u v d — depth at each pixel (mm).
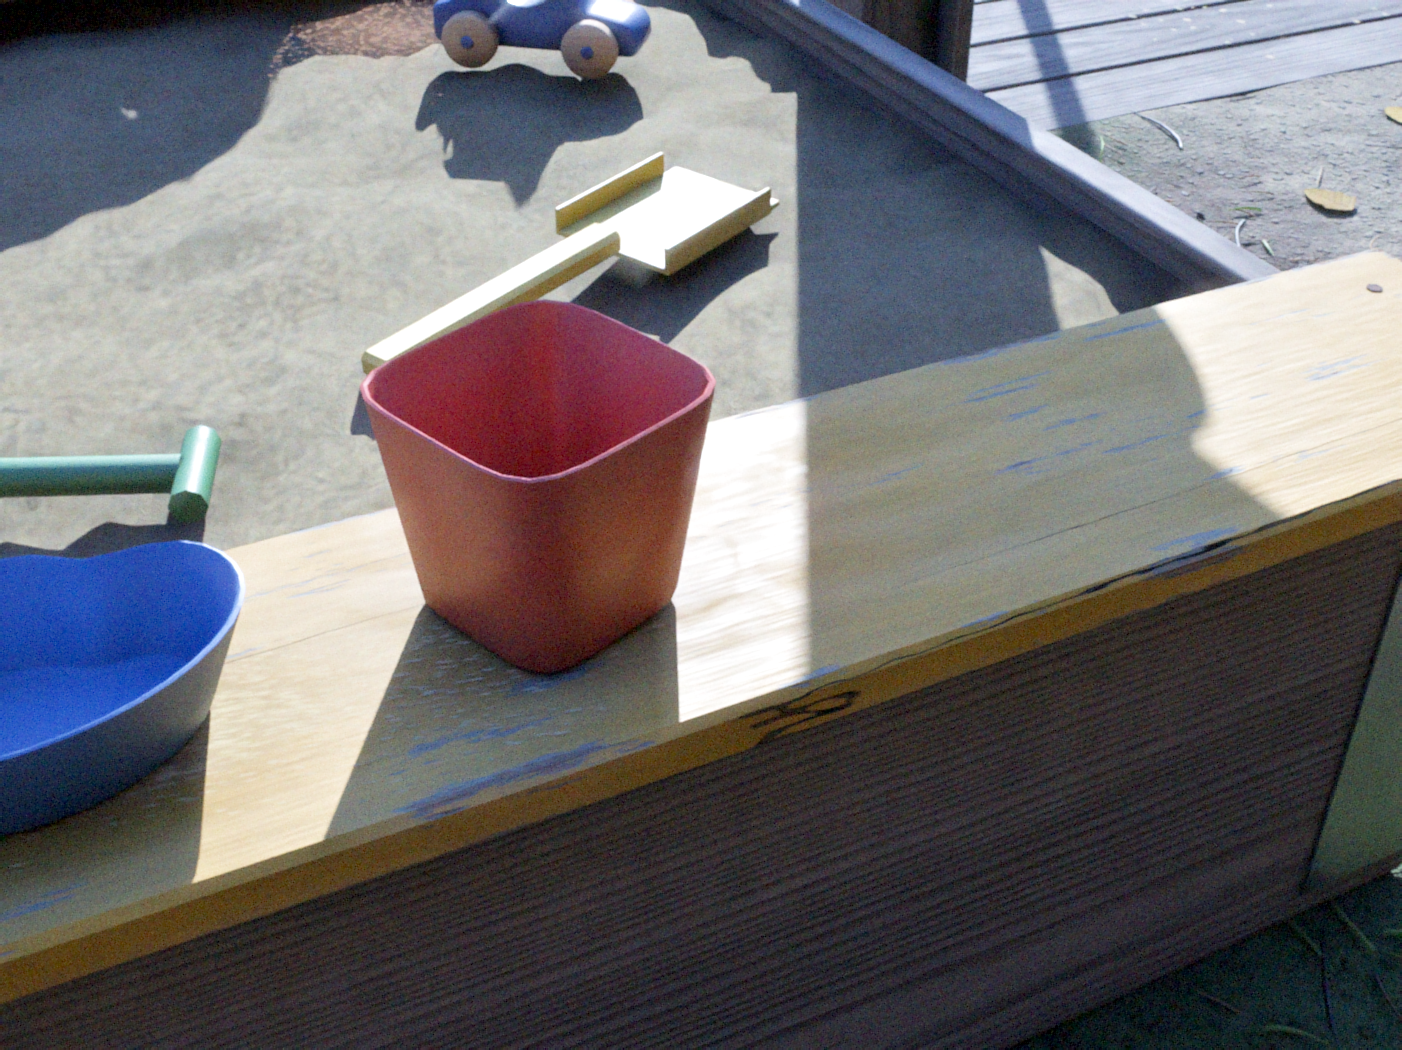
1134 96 1585
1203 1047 710
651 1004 576
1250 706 652
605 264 851
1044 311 793
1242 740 662
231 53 1088
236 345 764
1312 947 752
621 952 553
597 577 480
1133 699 612
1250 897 736
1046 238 853
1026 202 887
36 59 1029
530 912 522
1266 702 656
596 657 504
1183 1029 718
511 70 1020
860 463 589
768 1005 608
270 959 482
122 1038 471
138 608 491
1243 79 1626
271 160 922
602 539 472
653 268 804
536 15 1002
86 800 444
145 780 460
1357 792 726
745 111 999
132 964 459
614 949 551
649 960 562
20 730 472
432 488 470
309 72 1038
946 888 621
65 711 479
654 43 1086
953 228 874
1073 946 686
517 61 1078
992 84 1604
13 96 997
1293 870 741
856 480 581
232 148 954
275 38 1102
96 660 491
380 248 831
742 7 1112
